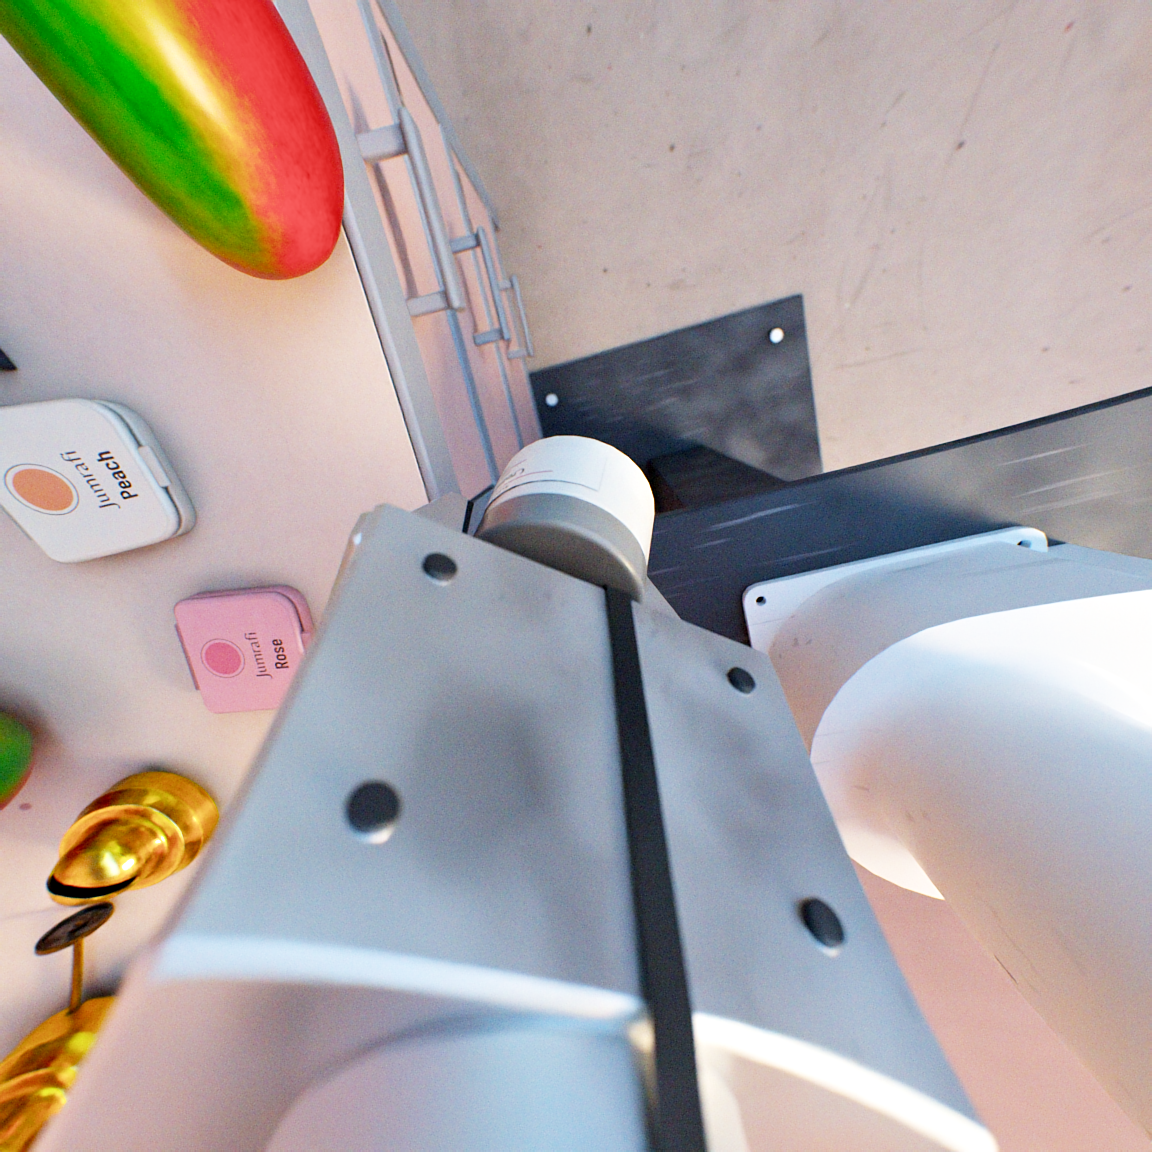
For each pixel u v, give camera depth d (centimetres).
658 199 95.2
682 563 29.3
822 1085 7.4
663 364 101.2
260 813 6.2
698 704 11.0
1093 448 26.9
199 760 33.5
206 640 29.3
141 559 30.0
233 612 28.8
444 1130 5.9
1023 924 16.4
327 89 25.9
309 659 7.8
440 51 92.1
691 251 97.1
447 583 10.1
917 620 22.6
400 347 27.1
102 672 32.0
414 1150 5.9
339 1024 6.3
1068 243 96.0
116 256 26.1
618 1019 6.6
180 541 29.6
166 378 27.3
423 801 7.1
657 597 17.3
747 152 93.2
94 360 27.3
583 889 7.3
